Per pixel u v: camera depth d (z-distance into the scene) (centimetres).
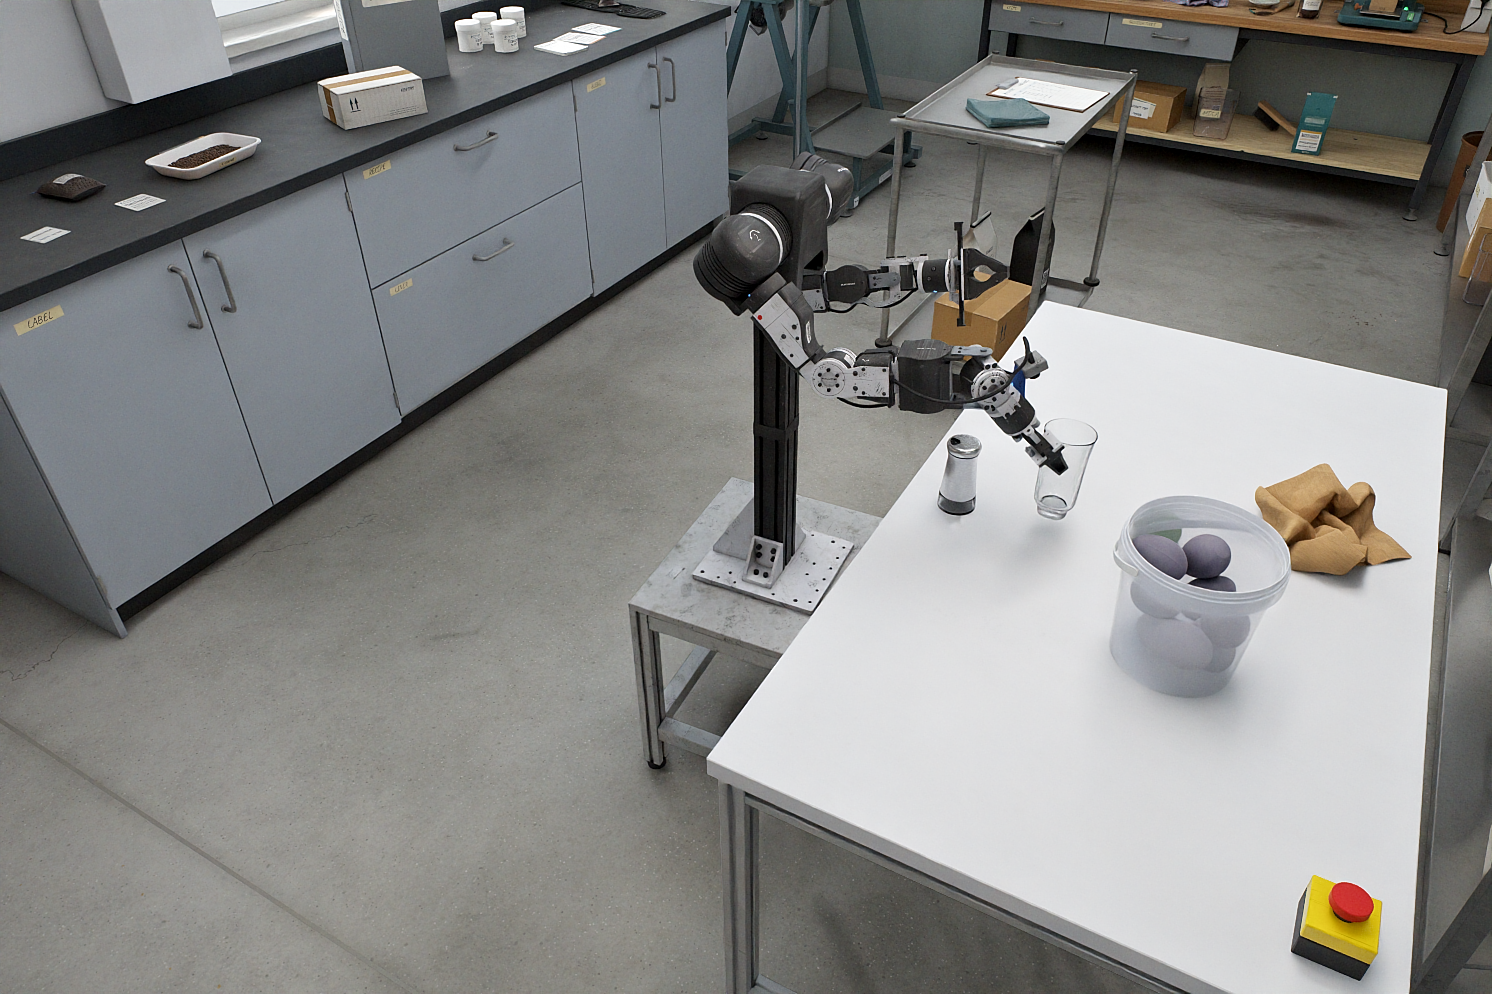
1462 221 398.1
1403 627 151.8
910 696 141.6
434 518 296.9
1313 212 471.4
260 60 307.3
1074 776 131.0
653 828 215.2
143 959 193.0
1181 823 125.5
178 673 249.9
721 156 430.6
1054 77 338.1
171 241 234.8
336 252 277.8
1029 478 181.0
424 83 319.8
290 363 275.6
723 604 199.0
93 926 198.2
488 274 331.1
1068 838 123.9
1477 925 164.2
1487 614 247.2
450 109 299.4
